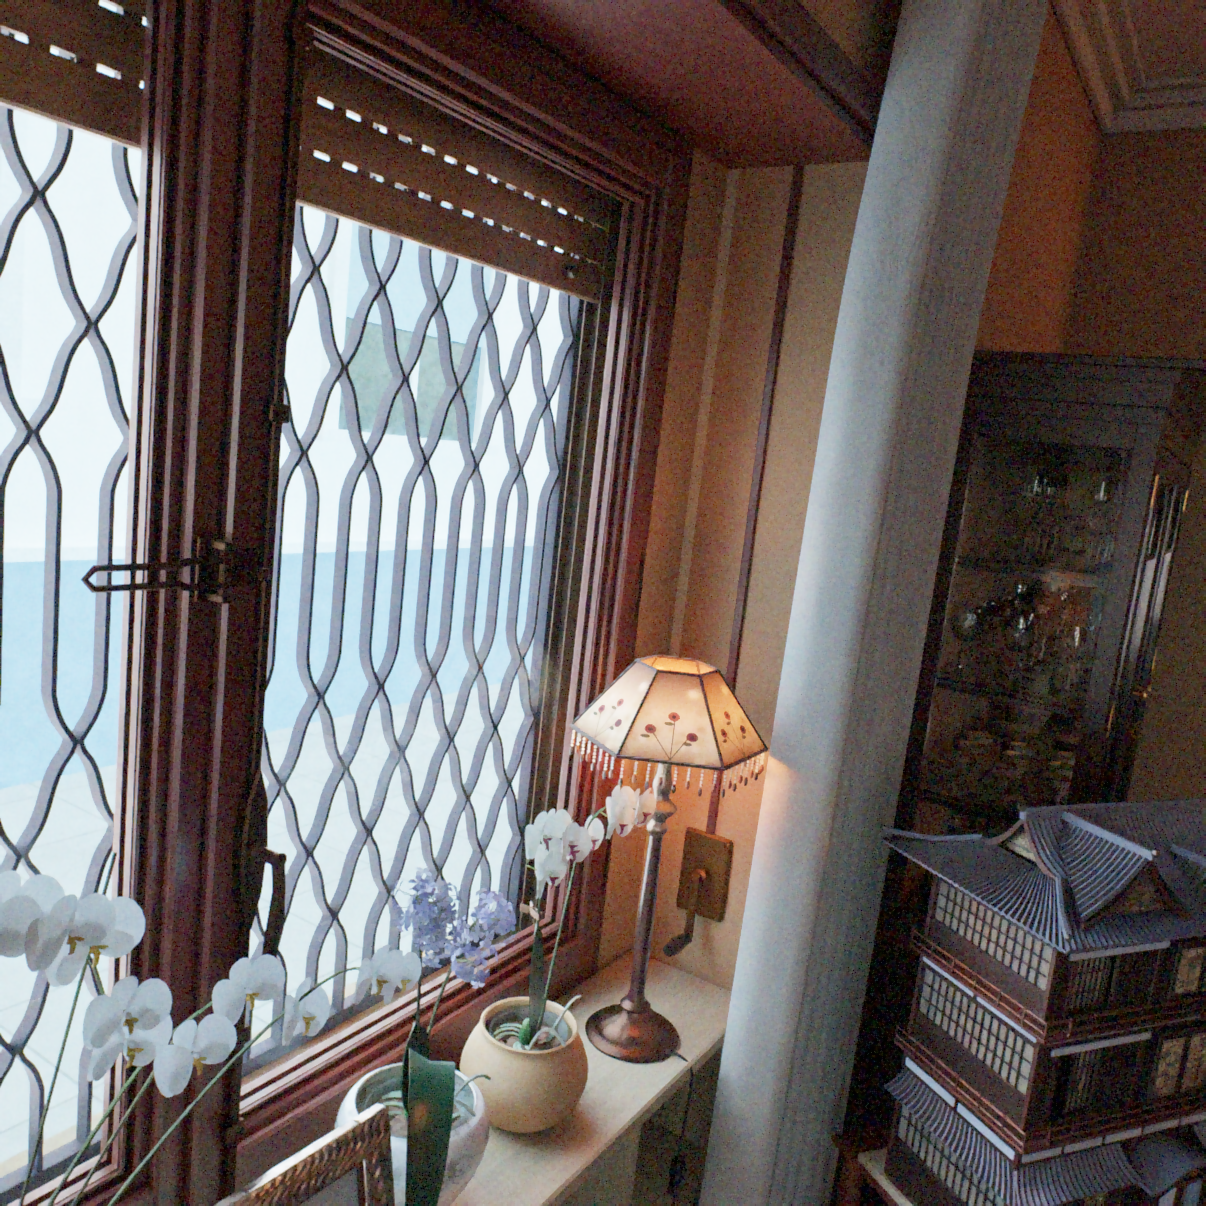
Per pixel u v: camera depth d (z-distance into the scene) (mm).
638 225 1488
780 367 1632
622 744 1387
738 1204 1582
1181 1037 1433
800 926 1514
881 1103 2250
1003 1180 1364
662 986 1732
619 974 1756
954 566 2099
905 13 1346
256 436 958
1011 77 1510
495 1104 1284
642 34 1163
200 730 982
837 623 1450
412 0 1024
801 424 1619
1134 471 1902
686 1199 1643
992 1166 1388
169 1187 1048
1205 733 2929
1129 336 2966
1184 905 1366
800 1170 1727
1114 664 1942
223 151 896
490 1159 1271
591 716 1486
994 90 1449
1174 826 1518
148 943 992
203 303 905
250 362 938
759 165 1616
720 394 1692
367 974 957
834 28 1320
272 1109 1155
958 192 1443
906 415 1459
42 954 663
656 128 1460
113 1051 743
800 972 1526
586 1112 1381
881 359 1397
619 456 1545
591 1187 1453
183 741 968
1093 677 1964
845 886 1648
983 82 1416
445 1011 1403
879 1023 2237
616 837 1735
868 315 1394
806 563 1449
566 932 1652
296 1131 1171
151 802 970
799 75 1241
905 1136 1566
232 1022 877
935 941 1524
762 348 1646
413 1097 1059
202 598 934
